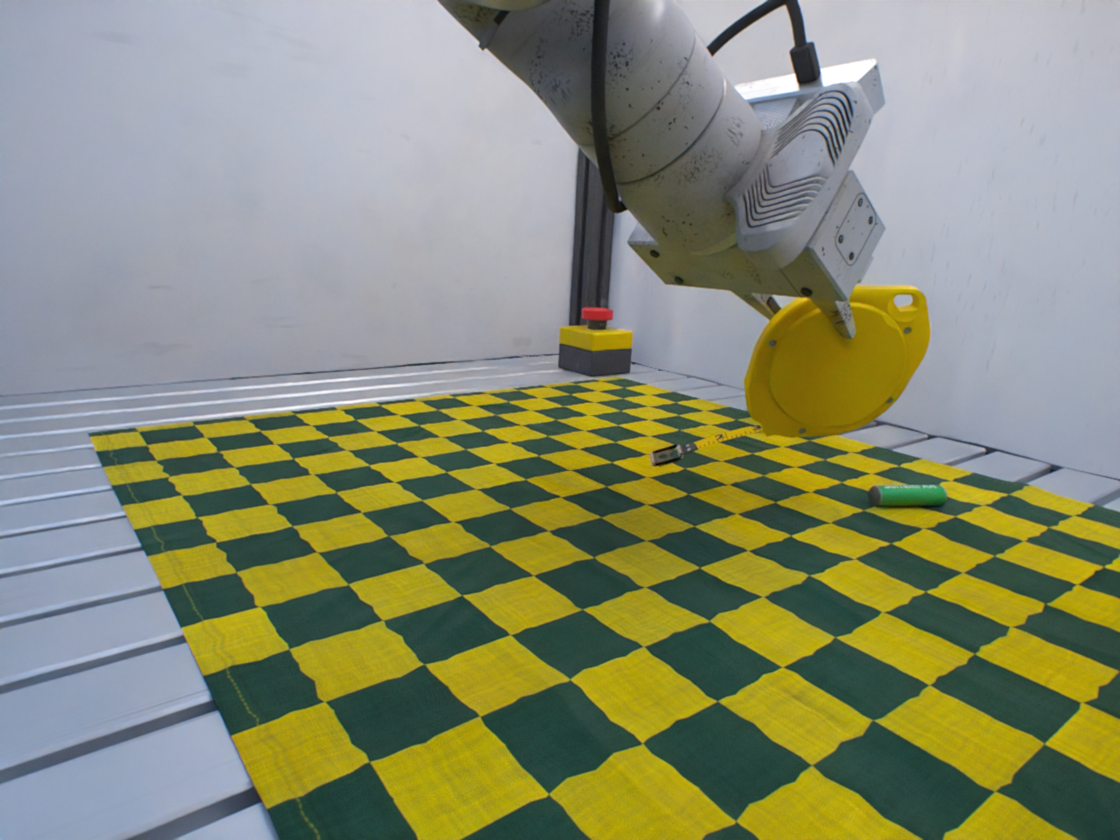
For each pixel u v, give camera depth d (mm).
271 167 752
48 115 633
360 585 343
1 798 213
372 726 247
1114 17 549
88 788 217
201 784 221
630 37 287
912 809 224
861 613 341
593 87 289
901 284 696
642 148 317
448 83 849
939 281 669
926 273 678
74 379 689
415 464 522
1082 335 582
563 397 760
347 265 823
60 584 333
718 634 314
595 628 316
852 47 706
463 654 292
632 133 311
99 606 316
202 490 452
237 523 406
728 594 351
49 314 665
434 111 848
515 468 524
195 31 686
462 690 269
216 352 764
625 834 208
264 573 350
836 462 579
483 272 936
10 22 604
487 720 251
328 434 585
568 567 372
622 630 315
